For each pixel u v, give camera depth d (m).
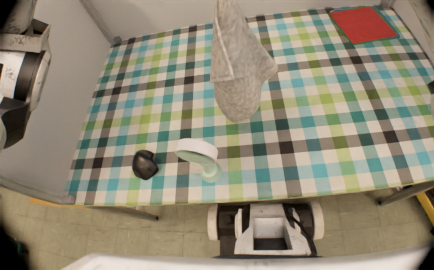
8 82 0.178
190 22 1.002
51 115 0.677
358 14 0.871
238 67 0.401
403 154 0.569
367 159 0.584
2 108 0.171
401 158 0.565
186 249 1.188
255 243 0.535
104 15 0.936
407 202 1.091
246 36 0.378
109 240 1.276
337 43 0.812
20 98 0.193
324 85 0.728
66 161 0.724
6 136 0.184
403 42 0.765
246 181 0.615
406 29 0.797
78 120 0.805
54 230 1.360
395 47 0.759
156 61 0.933
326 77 0.742
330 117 0.666
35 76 0.194
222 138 0.695
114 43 1.051
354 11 0.885
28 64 0.189
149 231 1.269
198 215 1.271
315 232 0.974
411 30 0.783
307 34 0.862
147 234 1.262
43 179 0.618
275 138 0.664
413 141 0.580
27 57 0.189
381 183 0.545
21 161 0.548
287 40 0.862
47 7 0.659
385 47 0.766
